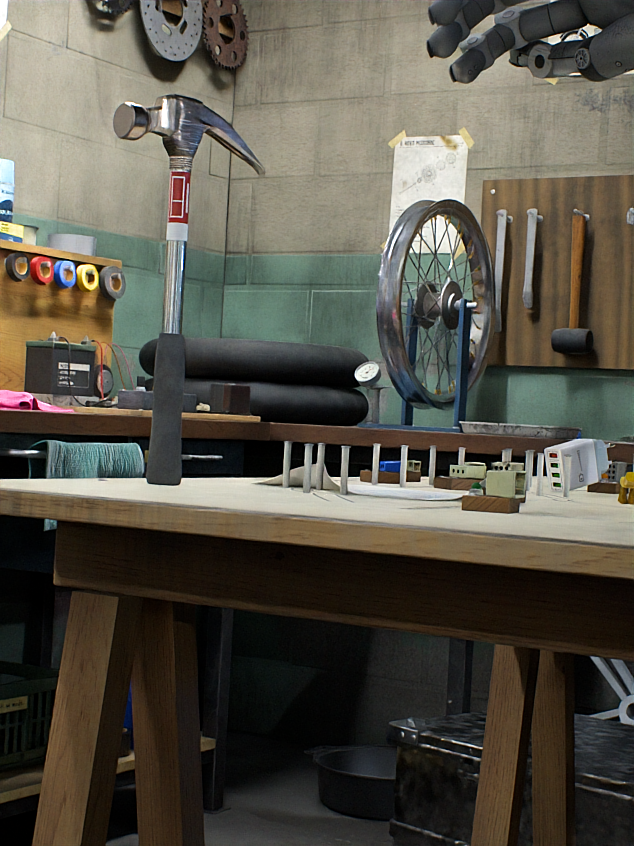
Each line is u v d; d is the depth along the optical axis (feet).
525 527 3.307
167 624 4.342
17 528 10.627
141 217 13.190
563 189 12.490
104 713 4.094
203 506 3.454
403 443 10.927
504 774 6.376
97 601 4.156
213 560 4.033
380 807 11.182
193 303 13.869
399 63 13.368
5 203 11.425
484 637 3.631
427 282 11.911
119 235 12.955
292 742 13.734
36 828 4.117
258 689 13.927
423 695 13.074
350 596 3.820
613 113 12.354
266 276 14.006
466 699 10.867
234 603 3.996
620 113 12.324
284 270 13.909
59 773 4.113
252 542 3.972
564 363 12.444
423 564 3.719
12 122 11.822
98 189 12.699
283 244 13.922
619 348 12.210
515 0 4.380
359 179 13.543
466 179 13.002
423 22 13.259
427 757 8.647
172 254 4.309
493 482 3.825
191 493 3.957
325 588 3.857
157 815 4.452
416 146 13.241
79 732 4.105
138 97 13.083
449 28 4.321
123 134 4.191
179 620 4.356
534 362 12.578
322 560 3.864
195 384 12.048
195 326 13.909
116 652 4.125
